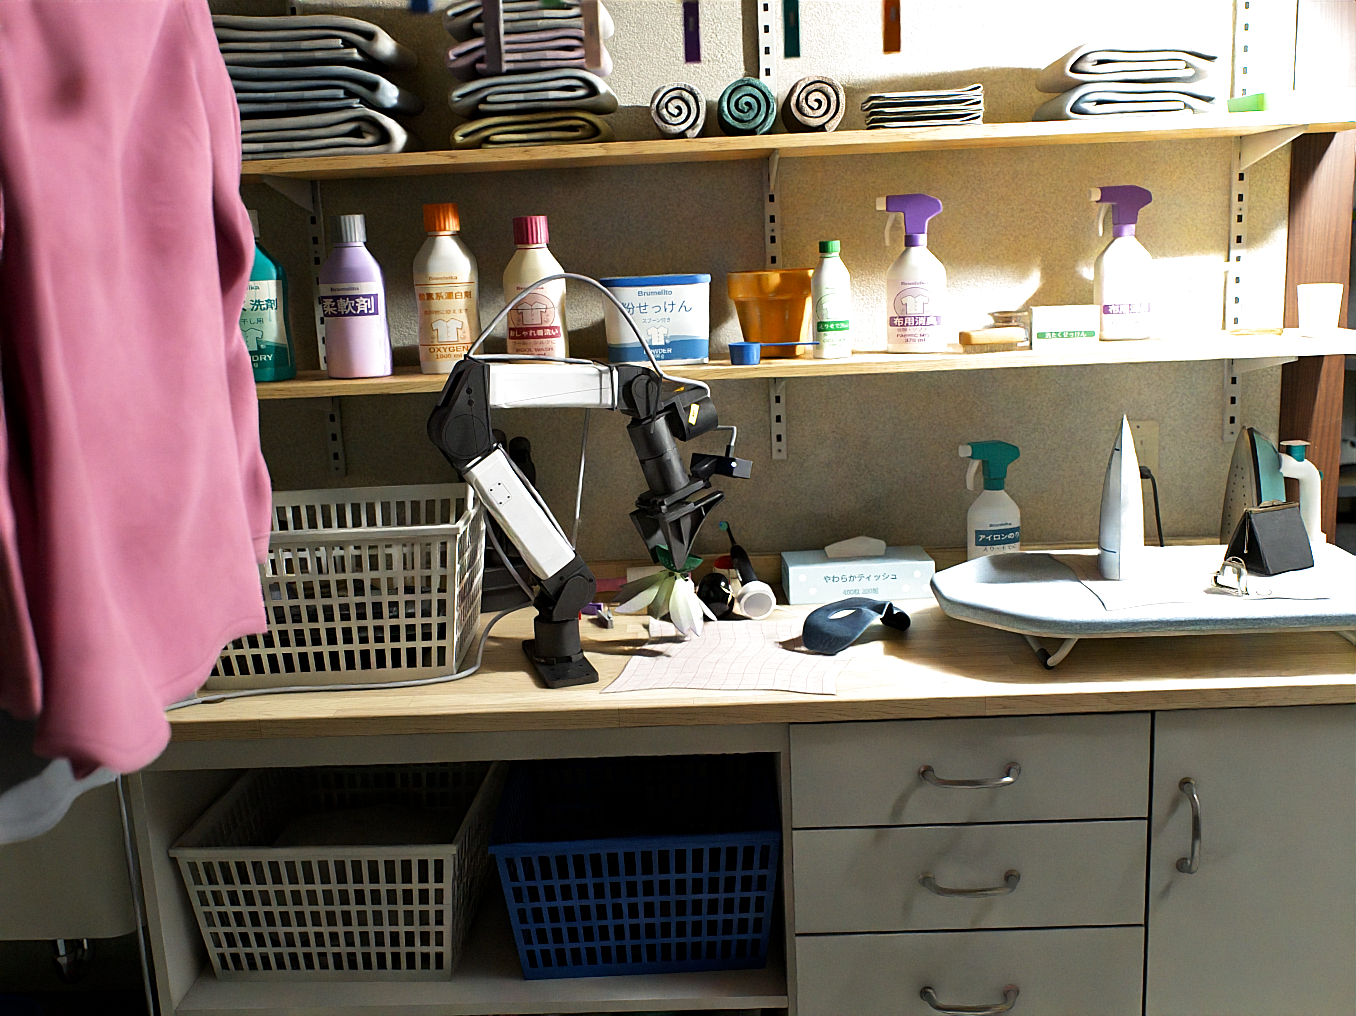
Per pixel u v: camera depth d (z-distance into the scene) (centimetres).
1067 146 206.9
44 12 85.3
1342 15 201.3
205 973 189.6
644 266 212.5
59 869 189.0
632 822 219.6
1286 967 172.0
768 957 187.2
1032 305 211.9
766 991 178.8
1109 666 172.6
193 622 100.2
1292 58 203.3
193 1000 182.8
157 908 177.2
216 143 106.8
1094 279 203.4
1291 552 181.7
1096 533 219.1
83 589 79.4
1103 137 192.9
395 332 215.8
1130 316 201.9
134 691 87.3
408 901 192.2
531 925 181.4
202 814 191.0
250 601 106.9
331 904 194.5
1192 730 165.9
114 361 91.7
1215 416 214.6
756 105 183.0
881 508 219.3
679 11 204.6
